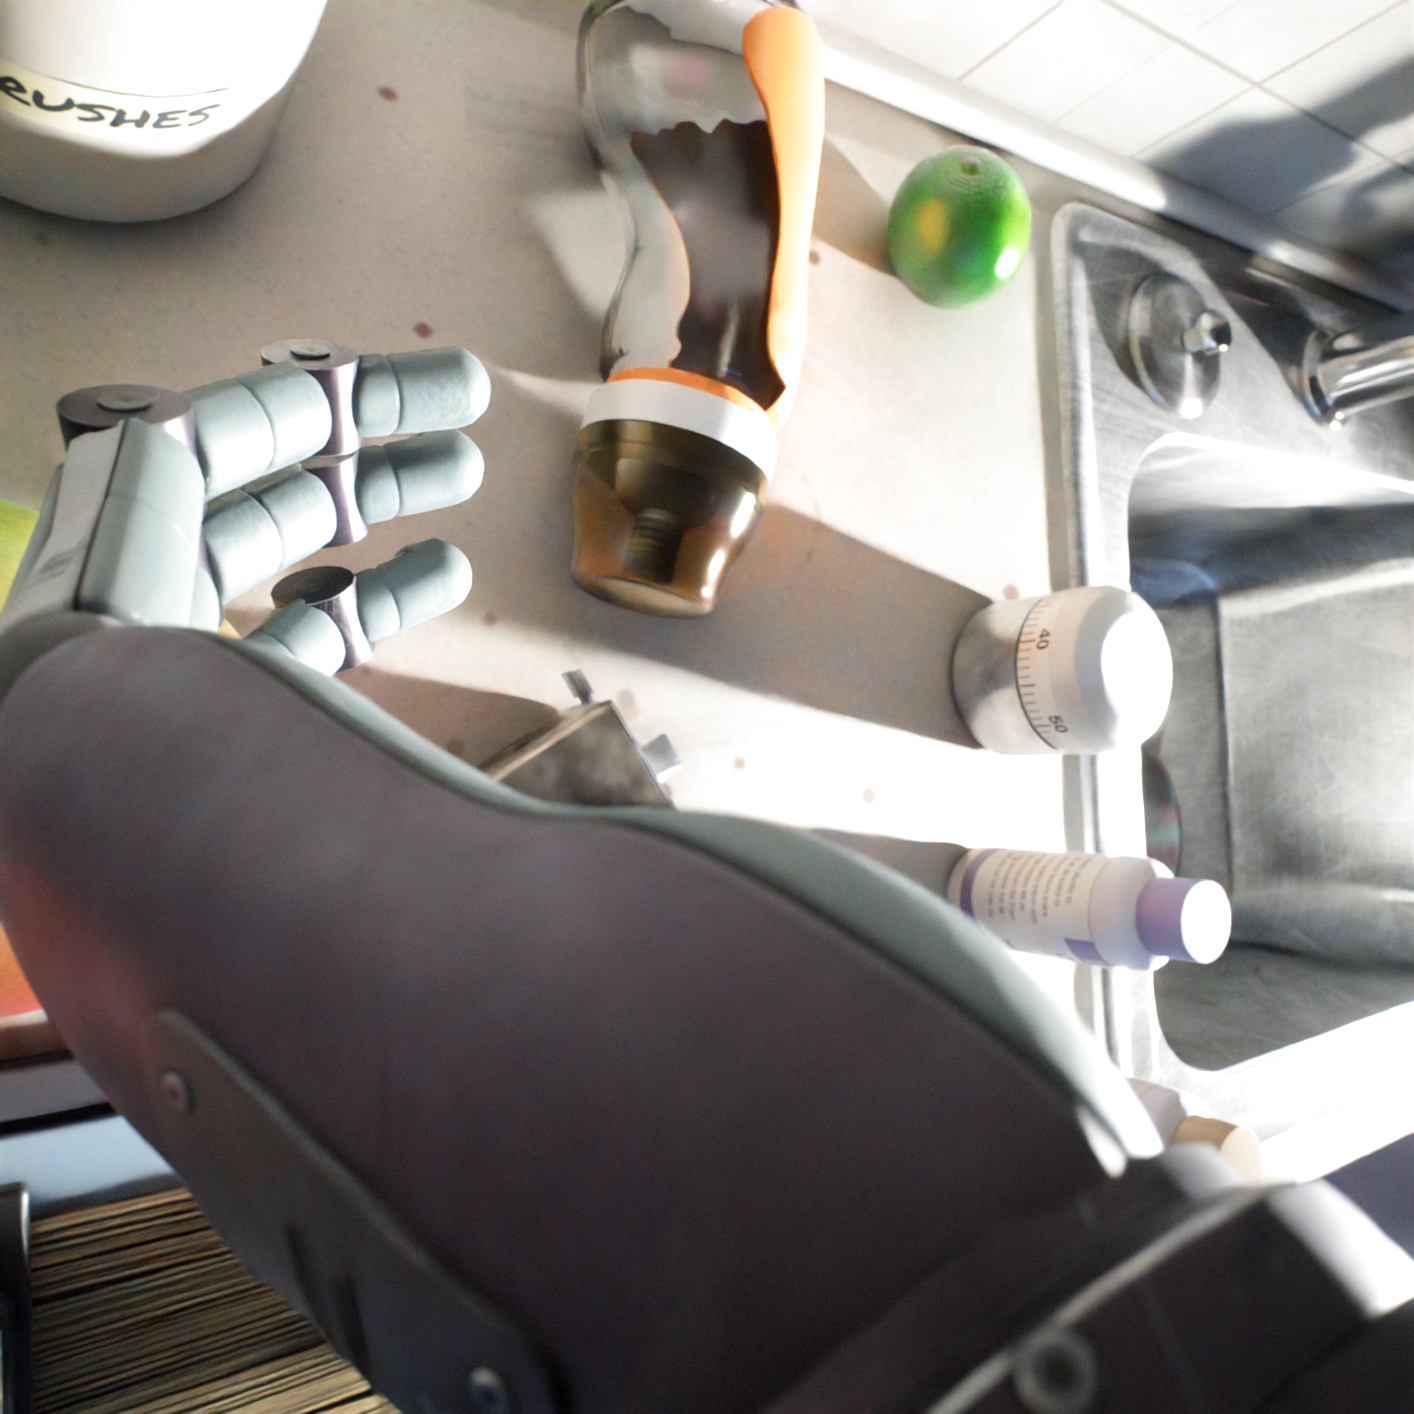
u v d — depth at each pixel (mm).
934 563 413
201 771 76
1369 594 729
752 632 364
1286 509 658
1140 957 346
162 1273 244
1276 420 554
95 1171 243
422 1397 65
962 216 367
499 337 318
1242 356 539
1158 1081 469
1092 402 470
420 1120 60
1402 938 703
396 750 80
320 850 71
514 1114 57
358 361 165
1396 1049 587
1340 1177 1259
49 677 86
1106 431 474
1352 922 732
